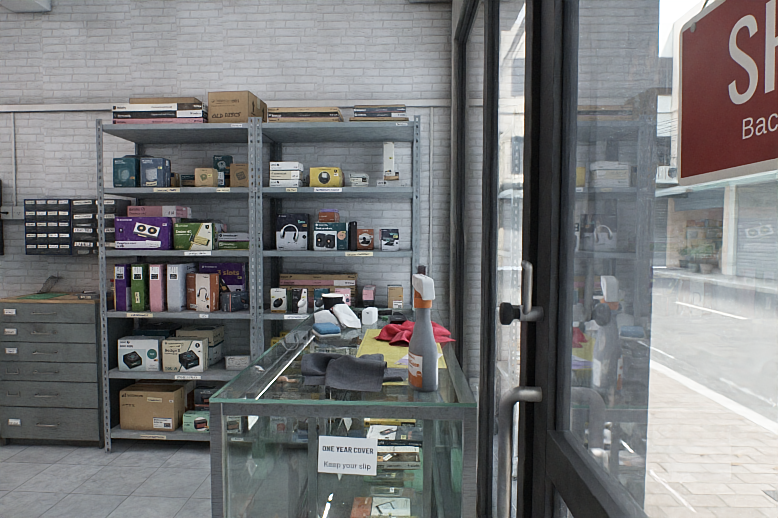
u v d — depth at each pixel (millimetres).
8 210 3246
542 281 735
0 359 2902
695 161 338
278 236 2923
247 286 3122
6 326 2889
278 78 3152
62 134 3234
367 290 2844
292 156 3174
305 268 3207
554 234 695
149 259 3251
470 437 917
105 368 2835
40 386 2899
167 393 2883
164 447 2951
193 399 3150
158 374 2826
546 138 717
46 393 2899
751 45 280
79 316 2866
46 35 3205
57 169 3248
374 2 3100
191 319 3259
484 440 1938
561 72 683
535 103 758
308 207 3186
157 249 2837
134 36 3179
